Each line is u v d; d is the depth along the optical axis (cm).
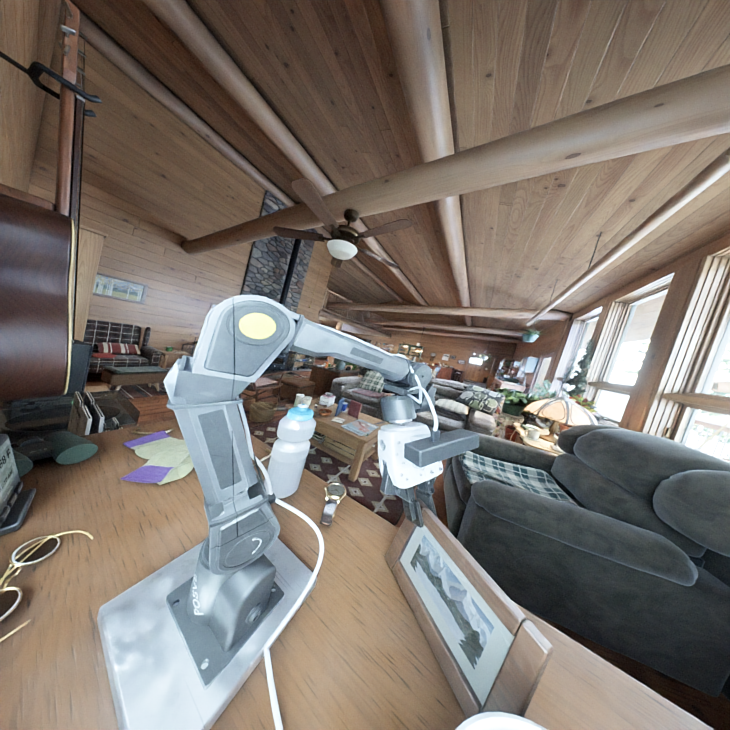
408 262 526.2
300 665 19.7
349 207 173.1
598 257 223.5
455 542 25.3
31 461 35.6
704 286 151.4
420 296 841.0
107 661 17.8
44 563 24.1
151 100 283.9
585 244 214.8
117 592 22.7
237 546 18.7
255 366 16.2
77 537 27.3
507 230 248.0
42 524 28.2
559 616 79.3
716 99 79.0
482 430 202.8
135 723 15.0
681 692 70.4
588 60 103.7
